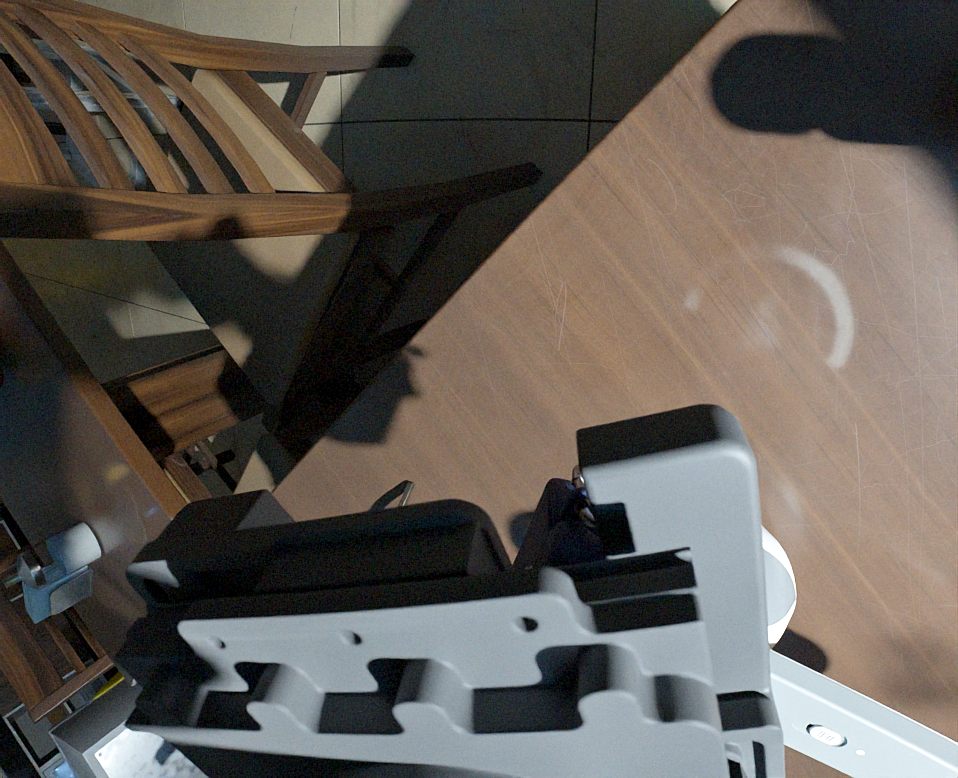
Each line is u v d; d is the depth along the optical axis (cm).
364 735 6.0
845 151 20.3
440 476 37.7
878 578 24.6
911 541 23.4
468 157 111.1
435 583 5.7
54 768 358.5
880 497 23.6
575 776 5.8
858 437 23.4
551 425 31.8
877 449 23.1
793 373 24.1
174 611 7.9
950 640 23.6
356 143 124.1
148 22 68.3
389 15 109.3
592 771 5.7
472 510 6.8
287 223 59.9
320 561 6.8
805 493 25.4
